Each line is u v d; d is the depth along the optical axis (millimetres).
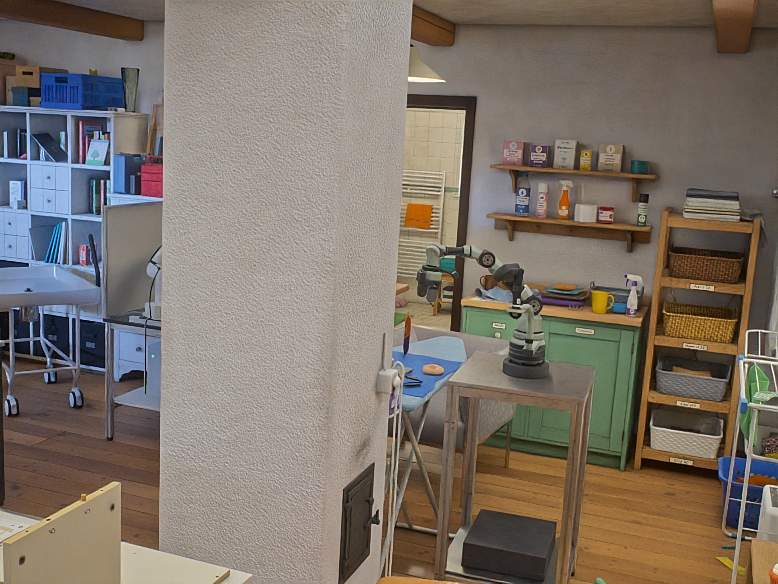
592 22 5098
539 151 5330
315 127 2330
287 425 2492
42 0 5372
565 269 5505
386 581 2467
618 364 4969
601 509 4514
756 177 5045
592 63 5270
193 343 2563
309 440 2474
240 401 2535
